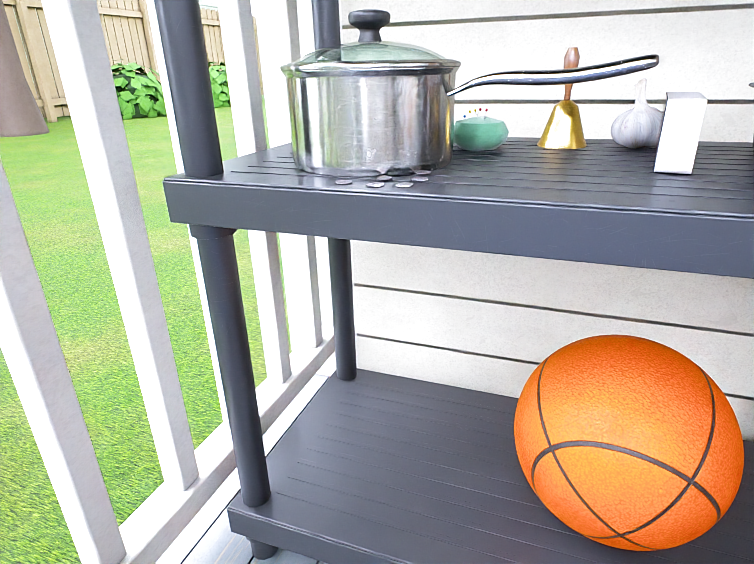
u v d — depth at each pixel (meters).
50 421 0.453
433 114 0.461
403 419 0.813
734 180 0.417
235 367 0.572
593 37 0.700
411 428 0.791
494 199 0.384
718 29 0.650
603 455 0.491
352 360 0.907
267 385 0.857
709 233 0.341
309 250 0.890
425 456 0.735
